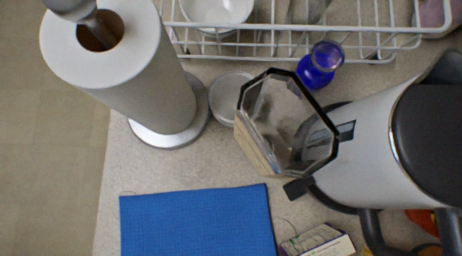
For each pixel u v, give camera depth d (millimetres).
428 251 366
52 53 205
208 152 427
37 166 1336
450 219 212
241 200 404
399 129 209
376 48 377
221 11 437
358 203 326
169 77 254
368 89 443
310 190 391
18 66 1440
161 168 423
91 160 1339
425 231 364
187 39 465
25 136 1366
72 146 1354
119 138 433
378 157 233
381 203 281
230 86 403
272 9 448
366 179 262
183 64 456
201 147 428
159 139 419
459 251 204
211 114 439
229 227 398
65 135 1365
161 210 403
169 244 394
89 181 1319
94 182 1318
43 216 1290
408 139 206
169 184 418
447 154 201
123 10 211
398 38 460
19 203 1303
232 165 422
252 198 404
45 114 1387
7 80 1426
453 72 241
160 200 406
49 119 1382
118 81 200
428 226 343
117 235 405
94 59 204
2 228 1282
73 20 170
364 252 379
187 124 411
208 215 402
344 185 309
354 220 404
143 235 397
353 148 267
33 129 1373
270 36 464
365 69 450
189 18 407
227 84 404
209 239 395
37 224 1283
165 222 401
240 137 278
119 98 227
